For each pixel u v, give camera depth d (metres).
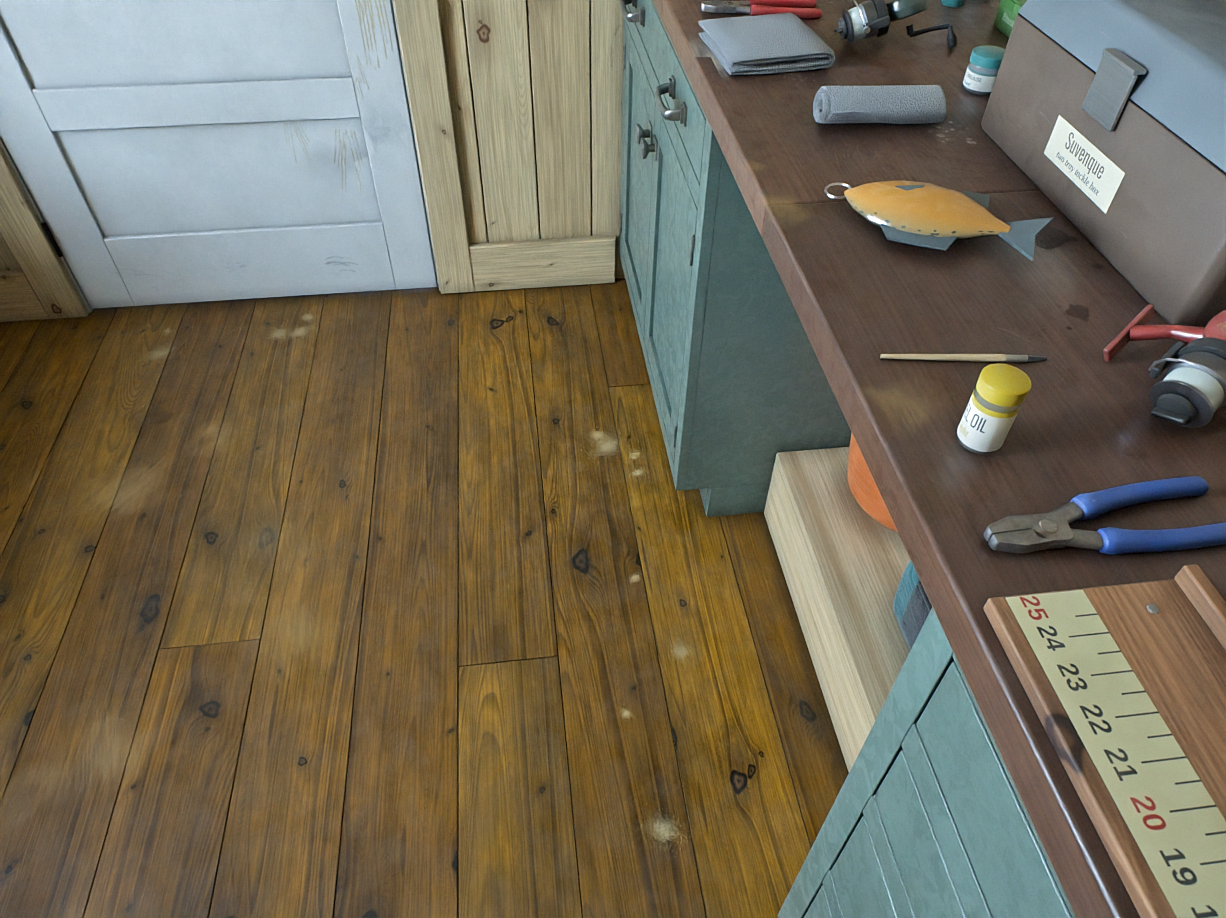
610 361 2.086
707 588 1.617
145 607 1.576
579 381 2.033
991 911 0.560
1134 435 0.628
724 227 1.252
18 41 1.747
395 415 1.945
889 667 1.300
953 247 0.805
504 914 1.218
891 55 1.133
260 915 1.215
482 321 2.194
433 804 1.327
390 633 1.542
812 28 1.200
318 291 2.246
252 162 1.988
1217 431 0.632
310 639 1.532
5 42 1.735
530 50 1.874
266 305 2.235
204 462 1.836
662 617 1.571
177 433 1.898
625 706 1.445
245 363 2.069
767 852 1.281
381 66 1.859
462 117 1.960
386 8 1.777
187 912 1.217
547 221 2.180
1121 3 0.771
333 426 1.918
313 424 1.922
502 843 1.287
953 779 0.598
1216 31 0.721
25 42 1.749
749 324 1.390
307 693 1.457
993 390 0.572
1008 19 1.173
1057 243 0.811
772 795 1.341
